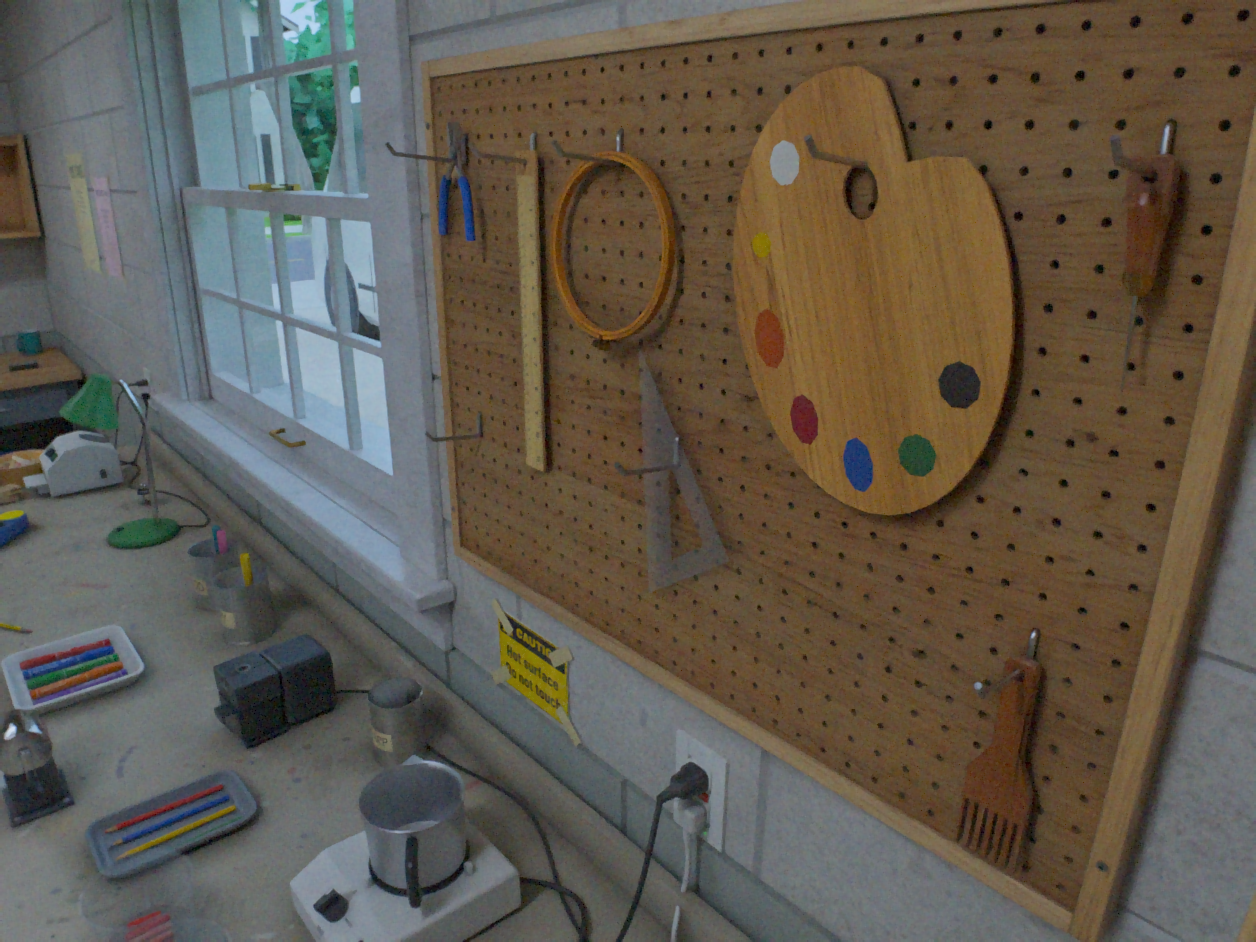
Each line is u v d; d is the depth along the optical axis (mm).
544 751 1145
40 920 942
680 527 798
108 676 1377
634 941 934
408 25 1004
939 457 563
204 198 1880
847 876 769
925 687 630
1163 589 484
